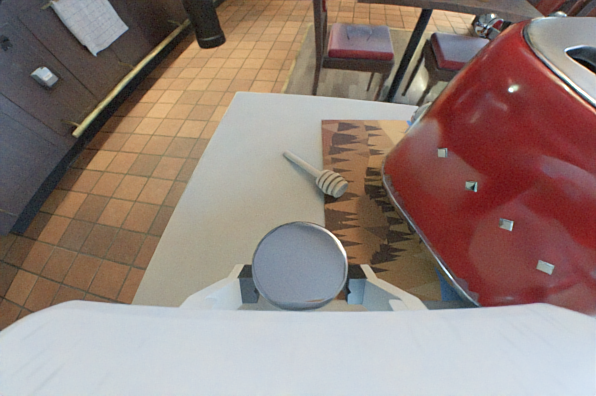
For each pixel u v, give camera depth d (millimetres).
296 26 2094
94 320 56
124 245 1043
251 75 1680
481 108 125
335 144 322
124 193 1194
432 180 178
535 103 99
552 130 96
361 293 97
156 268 248
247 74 1690
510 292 147
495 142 122
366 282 94
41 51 969
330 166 303
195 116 1474
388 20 2112
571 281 107
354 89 1536
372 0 652
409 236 251
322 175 264
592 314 108
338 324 57
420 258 238
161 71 1804
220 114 1468
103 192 1206
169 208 1132
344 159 308
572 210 96
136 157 1321
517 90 106
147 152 1337
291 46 1887
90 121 1252
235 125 355
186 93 1614
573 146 90
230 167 313
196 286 237
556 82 91
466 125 137
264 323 57
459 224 167
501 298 158
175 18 1851
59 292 940
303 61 1746
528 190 113
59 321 54
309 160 313
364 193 281
